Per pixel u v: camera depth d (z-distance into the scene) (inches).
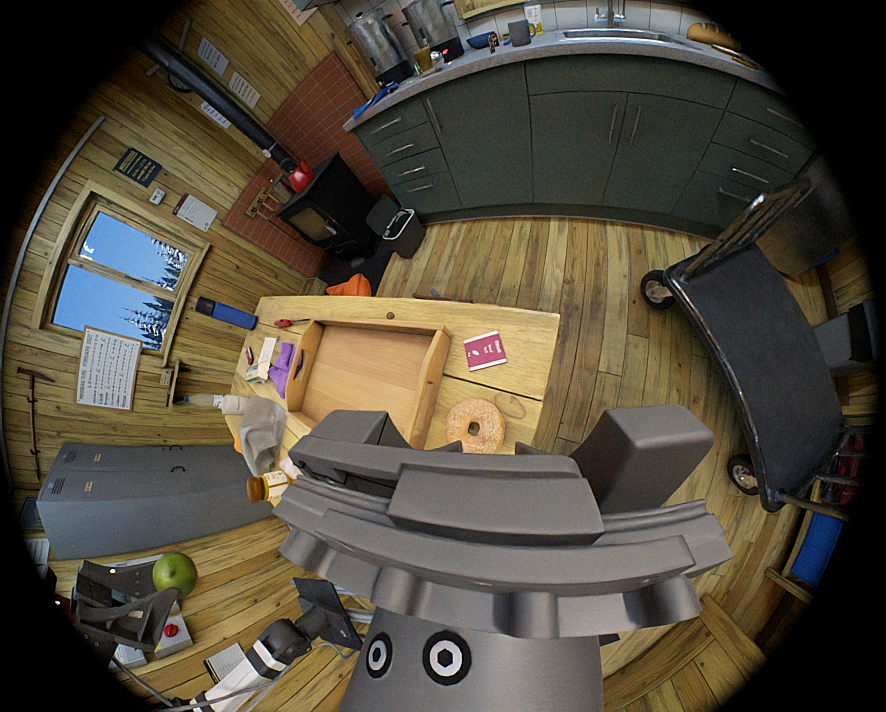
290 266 66.80
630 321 29.90
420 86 18.43
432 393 11.52
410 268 56.01
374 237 68.20
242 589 26.41
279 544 45.03
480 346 11.65
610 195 27.20
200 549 28.84
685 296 18.16
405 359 13.55
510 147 26.66
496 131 24.47
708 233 21.60
